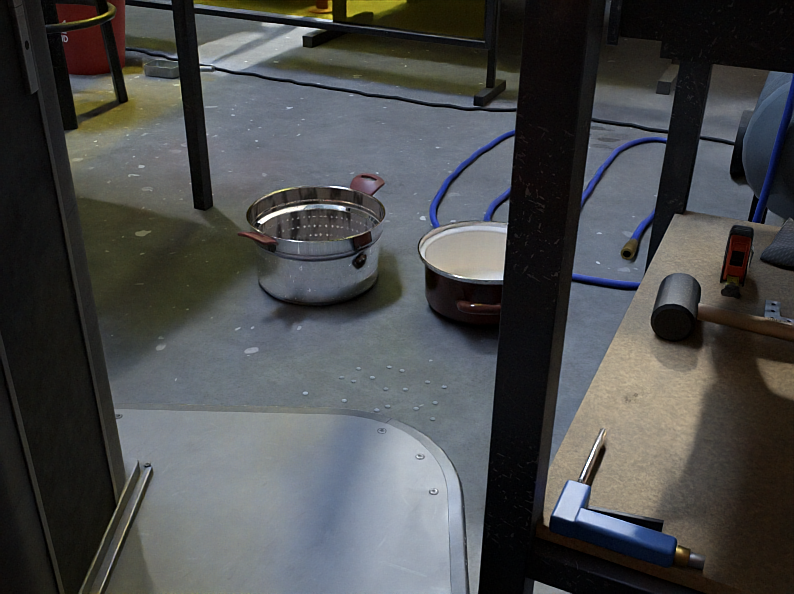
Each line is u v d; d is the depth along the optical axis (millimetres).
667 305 1081
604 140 2294
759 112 1496
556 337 711
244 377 1332
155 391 1298
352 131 2332
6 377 505
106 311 1499
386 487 755
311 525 715
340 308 1517
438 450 800
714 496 854
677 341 1101
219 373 1341
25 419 534
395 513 728
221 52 3045
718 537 807
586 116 633
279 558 683
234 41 3186
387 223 1826
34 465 548
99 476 664
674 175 1420
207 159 1835
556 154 628
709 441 928
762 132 1485
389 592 655
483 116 2458
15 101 511
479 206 1909
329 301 1513
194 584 659
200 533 705
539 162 636
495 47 2534
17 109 514
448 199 1940
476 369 1359
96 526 660
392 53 3062
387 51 3085
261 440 809
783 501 849
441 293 1453
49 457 571
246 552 688
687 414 969
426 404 1278
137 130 2318
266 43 3166
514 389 735
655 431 942
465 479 1137
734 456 907
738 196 1975
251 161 2130
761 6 799
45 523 564
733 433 941
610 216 1871
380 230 1528
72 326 605
